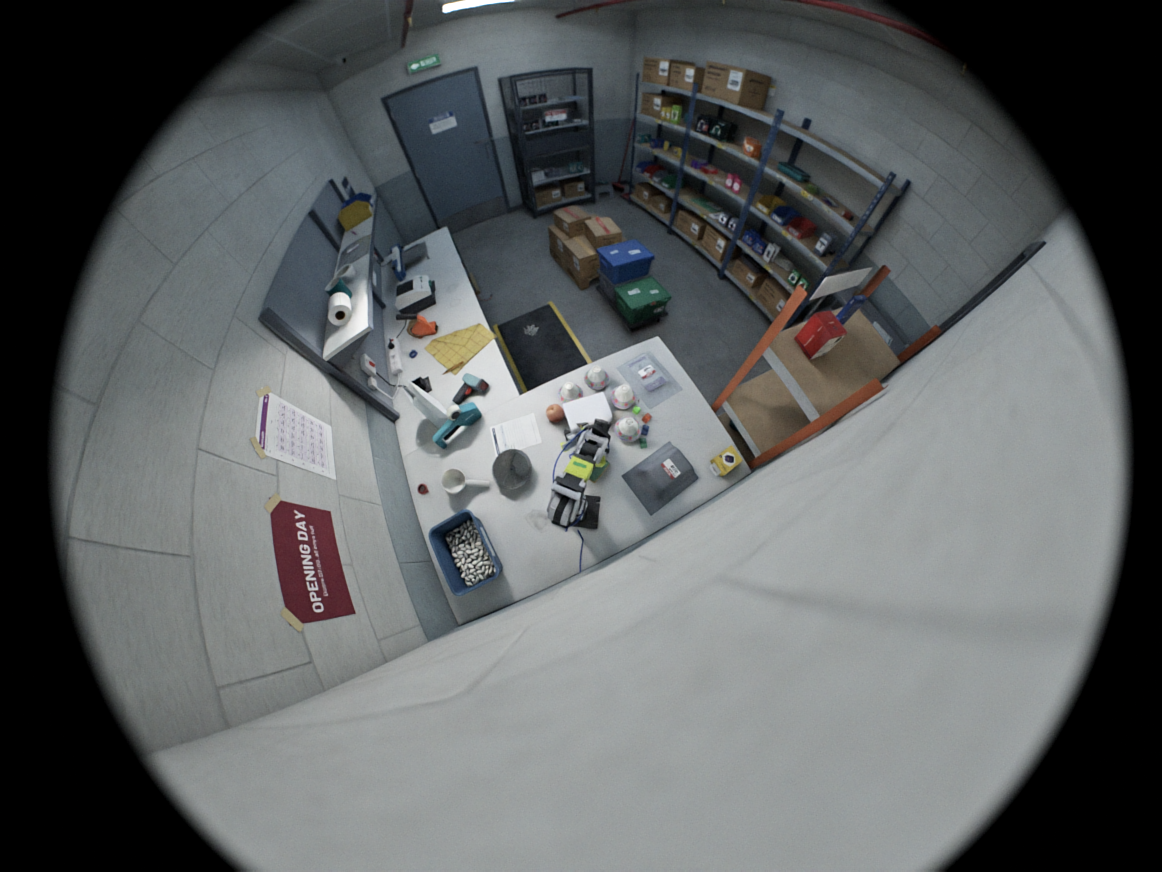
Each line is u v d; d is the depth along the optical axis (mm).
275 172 465
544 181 2716
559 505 754
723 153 1883
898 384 447
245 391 413
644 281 2207
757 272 2290
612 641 180
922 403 200
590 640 204
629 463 1158
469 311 1450
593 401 1182
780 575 134
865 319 844
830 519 154
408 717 148
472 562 1024
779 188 1673
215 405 316
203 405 282
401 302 1347
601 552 1057
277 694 232
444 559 981
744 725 54
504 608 956
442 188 2490
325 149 895
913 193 749
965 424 93
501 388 1281
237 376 390
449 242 1716
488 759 80
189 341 241
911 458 128
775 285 2173
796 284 1978
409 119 1517
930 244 859
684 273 2715
